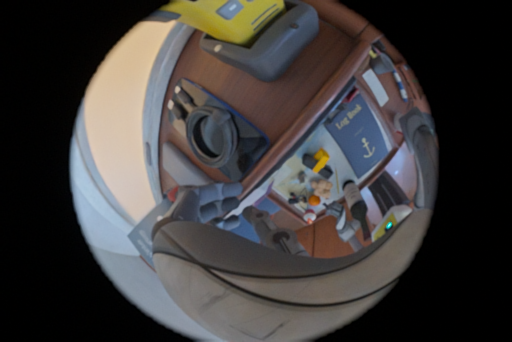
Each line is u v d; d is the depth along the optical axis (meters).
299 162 0.473
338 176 0.432
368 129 0.280
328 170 0.396
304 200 0.490
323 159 0.362
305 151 0.442
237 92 0.100
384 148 0.268
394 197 0.320
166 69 0.089
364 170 0.350
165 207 0.241
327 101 0.063
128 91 0.060
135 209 0.197
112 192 0.098
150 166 0.198
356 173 0.372
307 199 0.542
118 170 0.107
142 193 0.212
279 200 0.605
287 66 0.069
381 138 0.261
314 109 0.068
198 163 0.165
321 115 0.106
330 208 0.406
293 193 0.529
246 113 0.108
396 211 0.205
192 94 0.106
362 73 0.196
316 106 0.067
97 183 0.052
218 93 0.106
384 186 0.458
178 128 0.136
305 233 1.614
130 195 0.163
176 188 0.211
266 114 0.103
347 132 0.326
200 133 0.127
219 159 0.124
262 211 0.106
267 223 0.089
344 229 0.373
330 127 0.346
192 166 0.161
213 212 0.097
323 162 0.367
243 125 0.106
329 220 1.303
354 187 0.354
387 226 0.231
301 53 0.063
